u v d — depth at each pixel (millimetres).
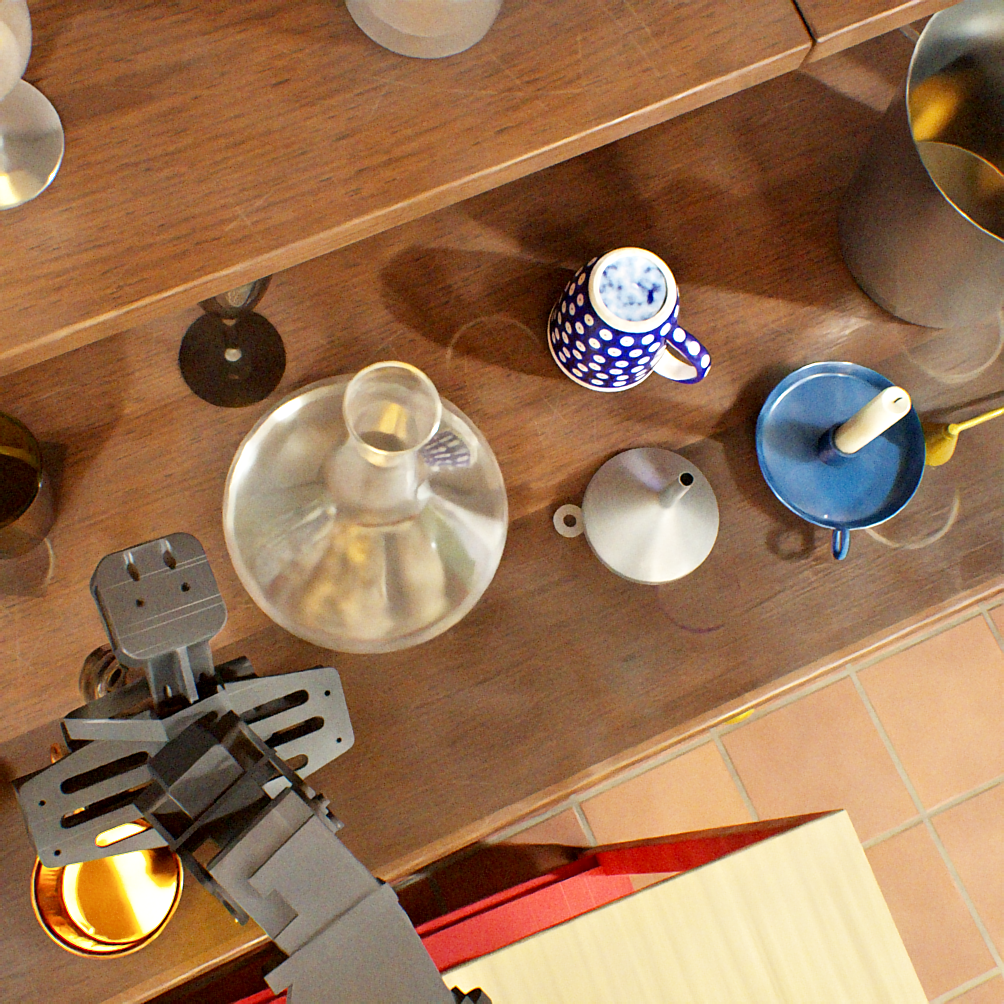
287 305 1192
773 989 1112
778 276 1247
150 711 724
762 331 1235
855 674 2123
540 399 1201
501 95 745
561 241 1230
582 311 1131
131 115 720
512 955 1095
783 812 2071
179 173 717
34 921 1077
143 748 734
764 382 1226
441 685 1145
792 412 1219
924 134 1273
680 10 765
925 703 2126
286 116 729
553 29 755
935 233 1097
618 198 1244
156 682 703
